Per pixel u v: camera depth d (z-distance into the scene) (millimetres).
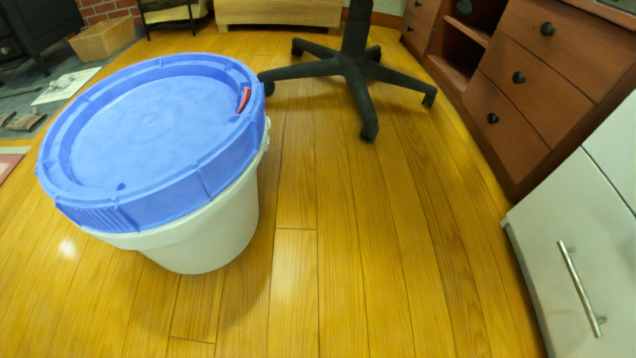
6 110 669
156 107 289
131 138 249
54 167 185
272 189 509
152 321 320
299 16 1079
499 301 371
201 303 352
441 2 763
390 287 393
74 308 302
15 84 834
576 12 270
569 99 326
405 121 708
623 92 240
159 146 241
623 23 190
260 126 268
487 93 587
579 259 261
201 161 193
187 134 255
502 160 541
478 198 536
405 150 621
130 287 348
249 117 231
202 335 320
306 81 809
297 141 607
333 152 592
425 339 335
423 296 383
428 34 895
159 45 1032
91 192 172
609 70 234
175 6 1004
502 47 499
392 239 454
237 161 235
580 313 238
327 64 698
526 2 384
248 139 241
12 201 408
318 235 451
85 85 782
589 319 201
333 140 620
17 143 544
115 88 293
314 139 620
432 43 908
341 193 516
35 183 454
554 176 329
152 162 226
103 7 1160
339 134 637
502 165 571
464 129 724
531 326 333
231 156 221
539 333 322
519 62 450
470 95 668
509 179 542
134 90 313
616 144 208
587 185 259
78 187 174
